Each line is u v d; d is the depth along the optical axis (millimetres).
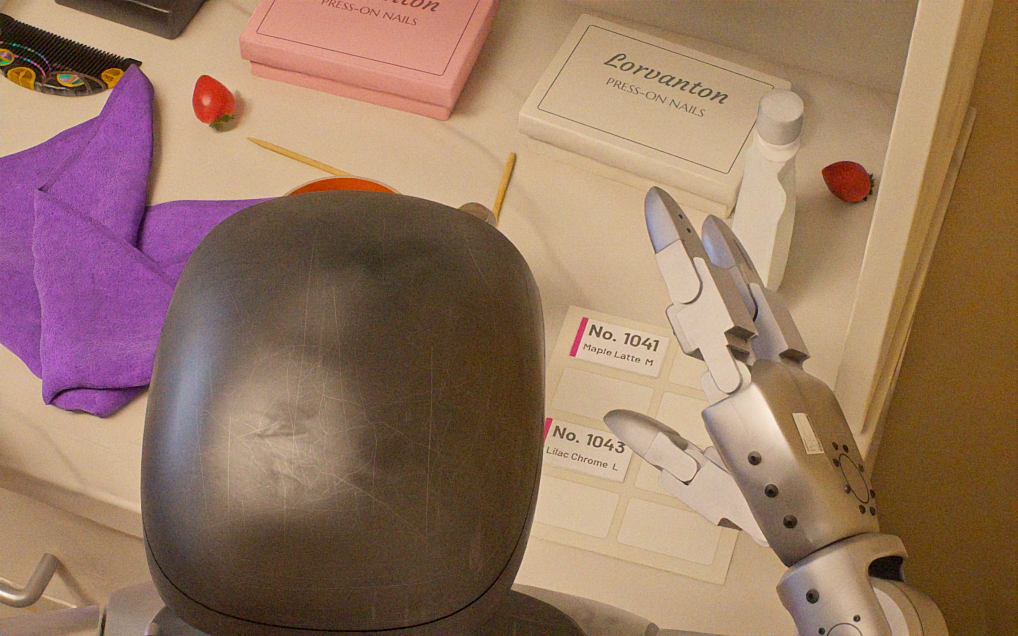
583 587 987
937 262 1298
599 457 1029
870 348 984
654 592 986
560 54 1154
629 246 1113
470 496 542
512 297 583
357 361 539
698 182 1105
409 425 536
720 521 896
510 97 1177
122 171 1122
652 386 1056
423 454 535
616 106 1130
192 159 1146
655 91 1138
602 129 1120
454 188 1135
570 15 1218
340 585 534
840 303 1092
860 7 1142
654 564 994
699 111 1129
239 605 541
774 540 866
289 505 530
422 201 605
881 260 934
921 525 1518
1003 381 1361
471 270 575
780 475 856
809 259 1109
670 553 997
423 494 534
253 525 532
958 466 1449
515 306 582
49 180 1130
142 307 1065
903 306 1091
